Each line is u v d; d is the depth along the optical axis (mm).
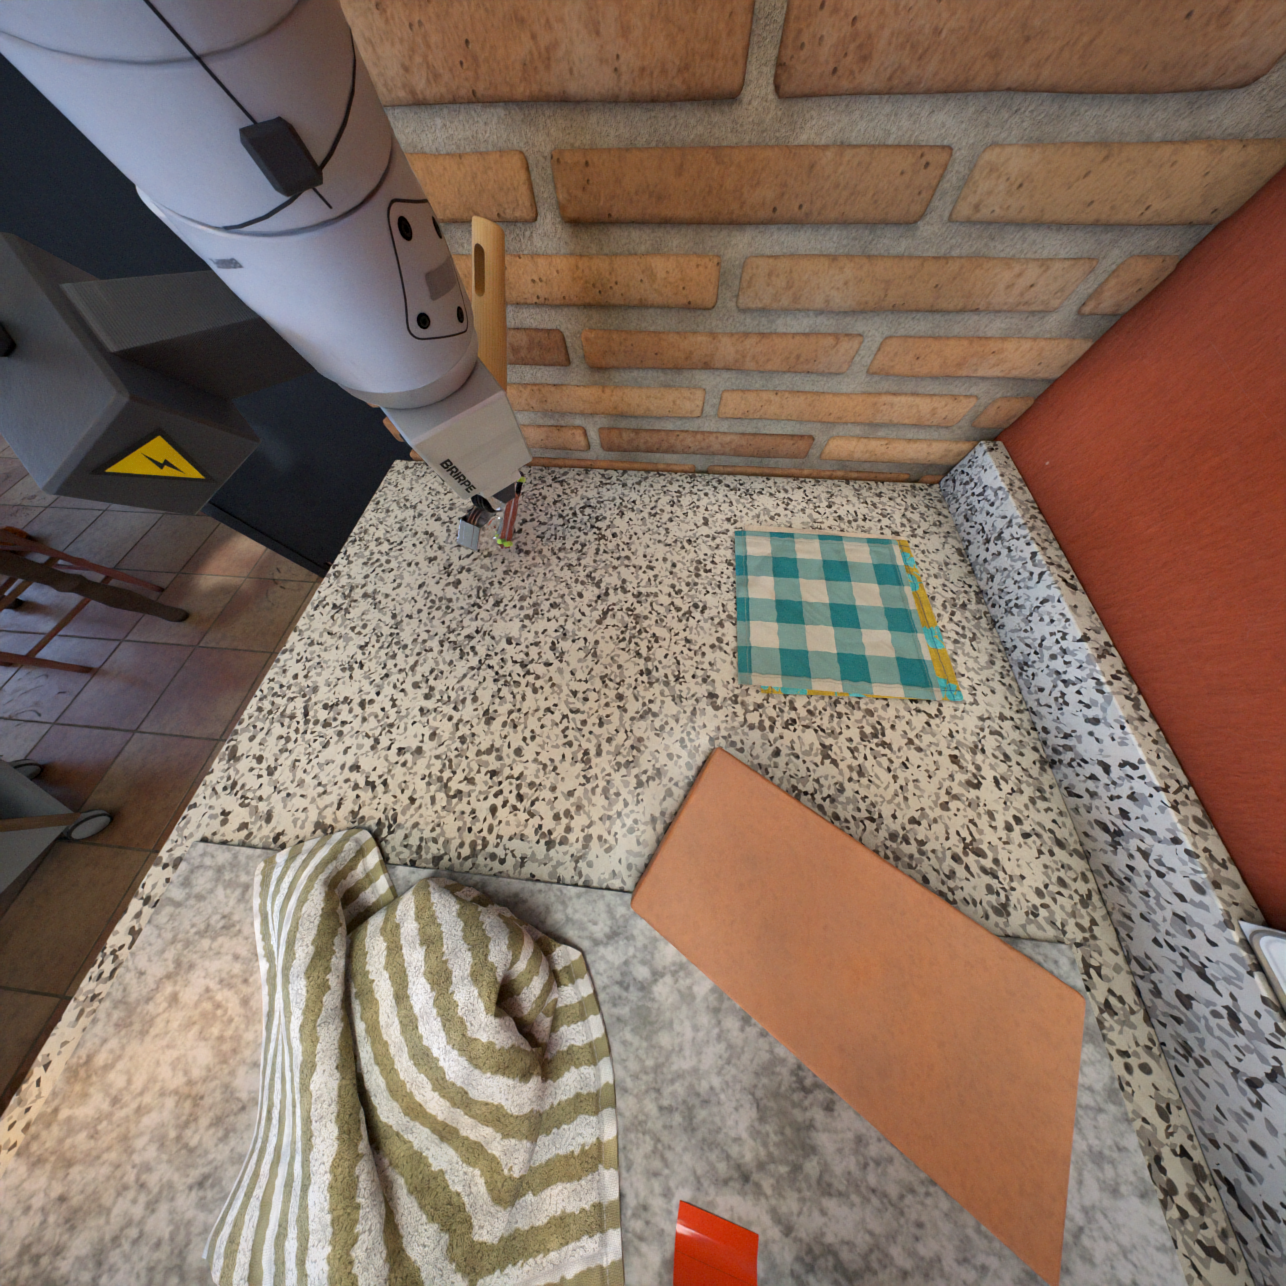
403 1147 149
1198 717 194
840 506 363
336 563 345
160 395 103
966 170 188
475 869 229
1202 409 201
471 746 264
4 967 902
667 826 238
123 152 75
